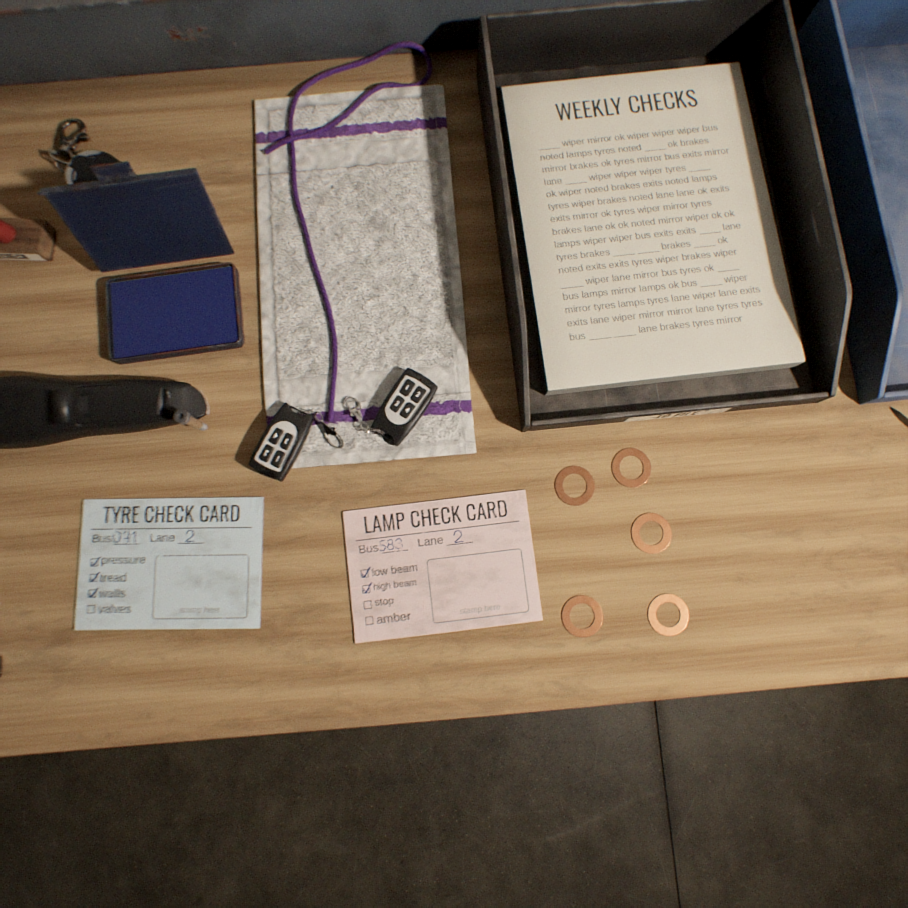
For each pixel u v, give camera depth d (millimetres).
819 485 463
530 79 511
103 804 1291
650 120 487
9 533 461
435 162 500
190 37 485
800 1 498
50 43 479
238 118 512
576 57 502
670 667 443
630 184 479
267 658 446
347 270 486
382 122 506
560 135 486
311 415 460
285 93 515
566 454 467
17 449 471
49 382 447
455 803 1288
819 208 440
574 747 1303
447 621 447
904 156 499
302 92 509
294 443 454
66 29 468
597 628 447
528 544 455
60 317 486
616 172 481
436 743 1306
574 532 458
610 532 458
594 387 462
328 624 449
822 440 468
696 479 464
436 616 447
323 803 1289
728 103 489
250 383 477
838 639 445
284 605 452
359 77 517
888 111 505
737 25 485
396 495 463
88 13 456
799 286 474
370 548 455
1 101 516
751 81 509
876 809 1280
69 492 465
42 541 460
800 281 472
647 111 489
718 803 1284
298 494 464
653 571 454
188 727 439
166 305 475
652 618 448
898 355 473
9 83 514
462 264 491
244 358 480
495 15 455
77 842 1280
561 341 460
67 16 457
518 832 1278
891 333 431
